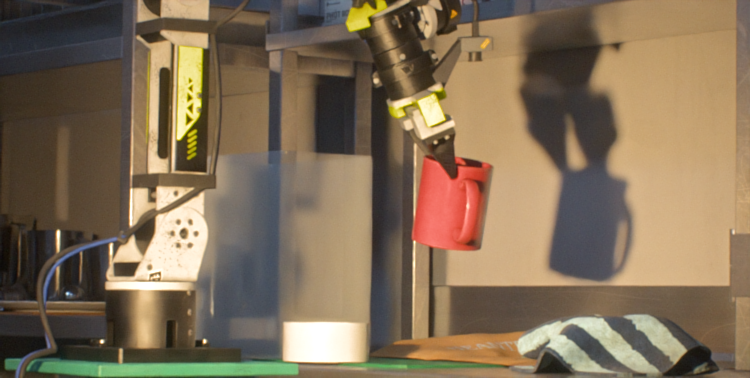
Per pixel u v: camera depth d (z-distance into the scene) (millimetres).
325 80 3268
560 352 2247
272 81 3040
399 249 3271
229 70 3141
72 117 4022
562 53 3013
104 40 3041
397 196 3280
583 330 2259
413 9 2462
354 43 2940
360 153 3224
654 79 2875
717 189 2781
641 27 2738
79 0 4019
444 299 3162
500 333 3066
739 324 2042
